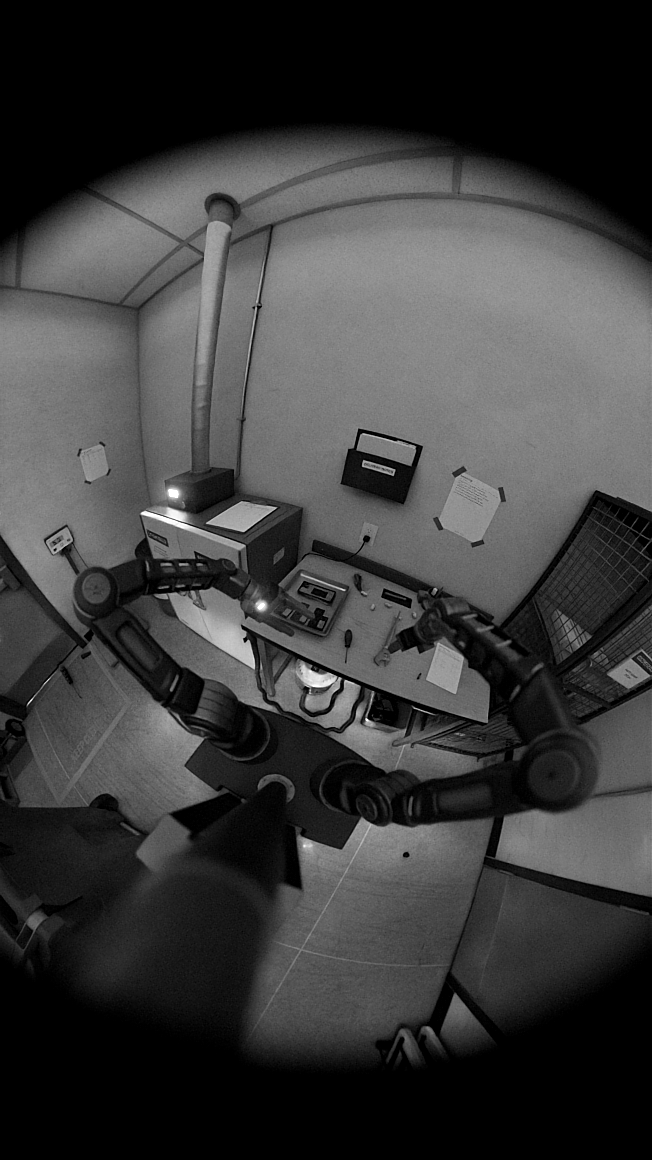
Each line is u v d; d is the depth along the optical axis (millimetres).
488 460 579
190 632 1701
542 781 90
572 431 296
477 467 623
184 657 1529
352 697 1578
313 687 1373
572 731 95
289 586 986
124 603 297
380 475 767
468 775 177
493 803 121
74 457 610
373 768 390
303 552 1279
